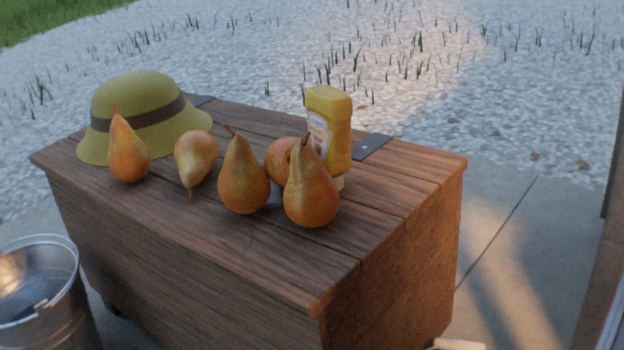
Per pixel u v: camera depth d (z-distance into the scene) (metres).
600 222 1.278
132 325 1.127
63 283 1.056
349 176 0.775
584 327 0.609
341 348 0.644
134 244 0.841
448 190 0.784
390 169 0.784
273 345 0.685
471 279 1.158
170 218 0.721
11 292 1.011
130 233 0.830
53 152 0.982
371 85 2.326
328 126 0.676
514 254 1.215
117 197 0.790
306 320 0.595
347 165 0.708
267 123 0.981
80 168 0.899
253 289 0.597
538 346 0.957
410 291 0.771
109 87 0.917
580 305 1.033
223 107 1.081
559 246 1.217
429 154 0.812
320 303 0.557
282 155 0.673
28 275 1.033
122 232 0.853
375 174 0.773
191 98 1.156
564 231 1.266
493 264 1.193
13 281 1.012
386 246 0.646
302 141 0.622
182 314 0.846
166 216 0.727
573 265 1.149
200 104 1.109
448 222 0.820
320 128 0.690
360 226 0.662
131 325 1.127
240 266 0.614
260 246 0.645
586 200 1.375
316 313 0.556
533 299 1.073
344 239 0.641
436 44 2.865
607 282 0.560
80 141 1.008
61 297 0.856
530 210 1.366
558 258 1.179
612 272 0.550
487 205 1.410
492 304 1.079
